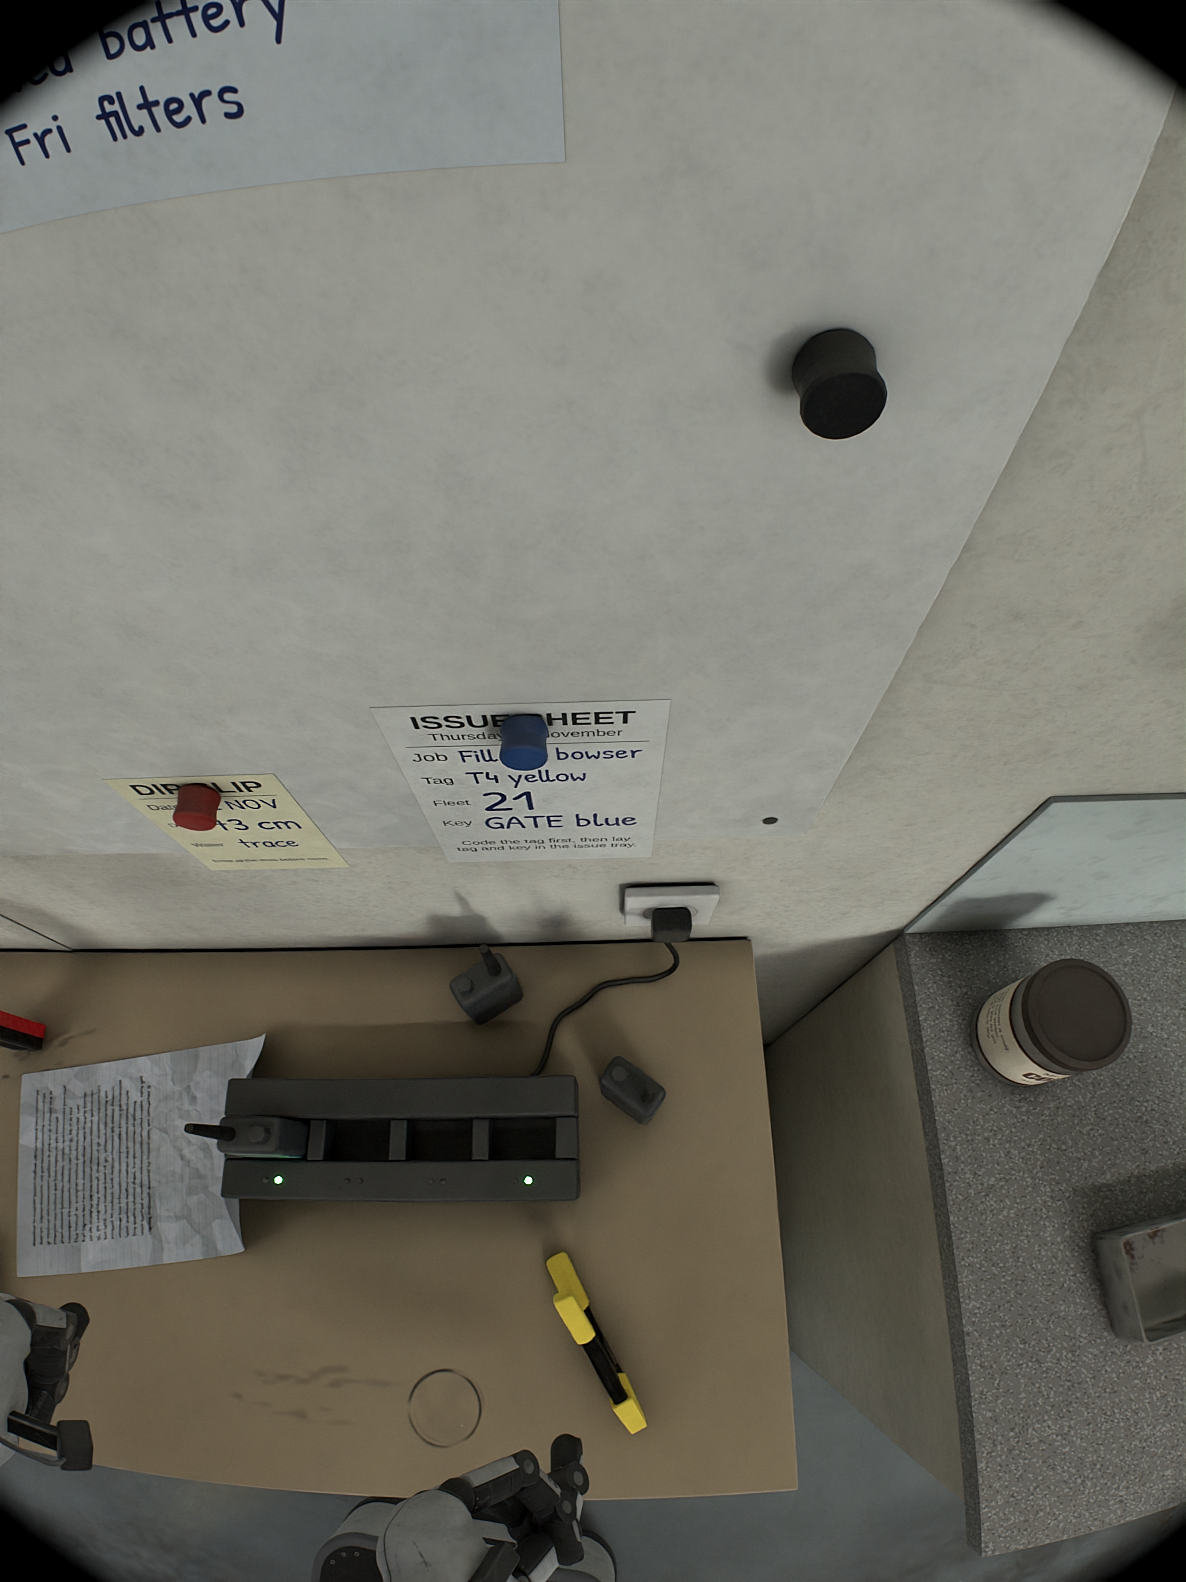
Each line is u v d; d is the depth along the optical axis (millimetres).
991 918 820
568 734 417
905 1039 861
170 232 183
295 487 264
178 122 158
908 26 145
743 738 427
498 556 298
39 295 193
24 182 164
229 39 143
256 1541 1288
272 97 156
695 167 177
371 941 858
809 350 218
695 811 510
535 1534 492
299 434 244
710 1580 1267
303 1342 706
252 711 390
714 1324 712
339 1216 755
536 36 149
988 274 199
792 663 365
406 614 327
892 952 898
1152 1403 655
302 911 760
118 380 221
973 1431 658
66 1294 717
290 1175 718
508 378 230
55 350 209
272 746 422
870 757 505
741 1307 718
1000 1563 1250
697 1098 800
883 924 847
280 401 233
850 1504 1318
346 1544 1098
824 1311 1183
